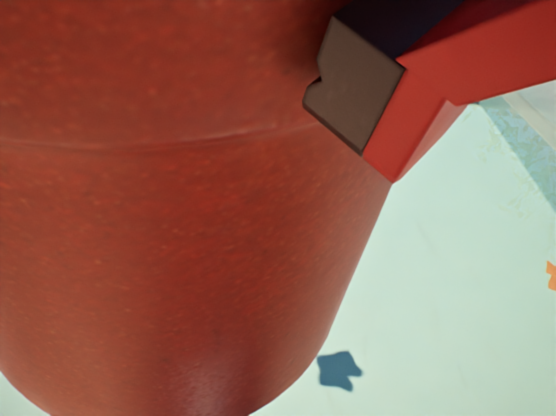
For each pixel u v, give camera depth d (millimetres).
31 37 67
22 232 101
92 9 65
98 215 96
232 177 95
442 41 55
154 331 125
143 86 74
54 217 96
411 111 64
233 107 80
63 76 72
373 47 62
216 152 90
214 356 140
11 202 95
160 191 94
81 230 99
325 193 111
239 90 78
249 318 133
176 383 146
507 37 50
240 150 91
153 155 87
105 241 101
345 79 67
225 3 68
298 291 136
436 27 63
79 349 131
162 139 81
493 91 55
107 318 120
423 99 62
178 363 138
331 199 115
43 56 69
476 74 55
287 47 76
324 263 135
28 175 89
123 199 94
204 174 93
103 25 67
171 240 103
